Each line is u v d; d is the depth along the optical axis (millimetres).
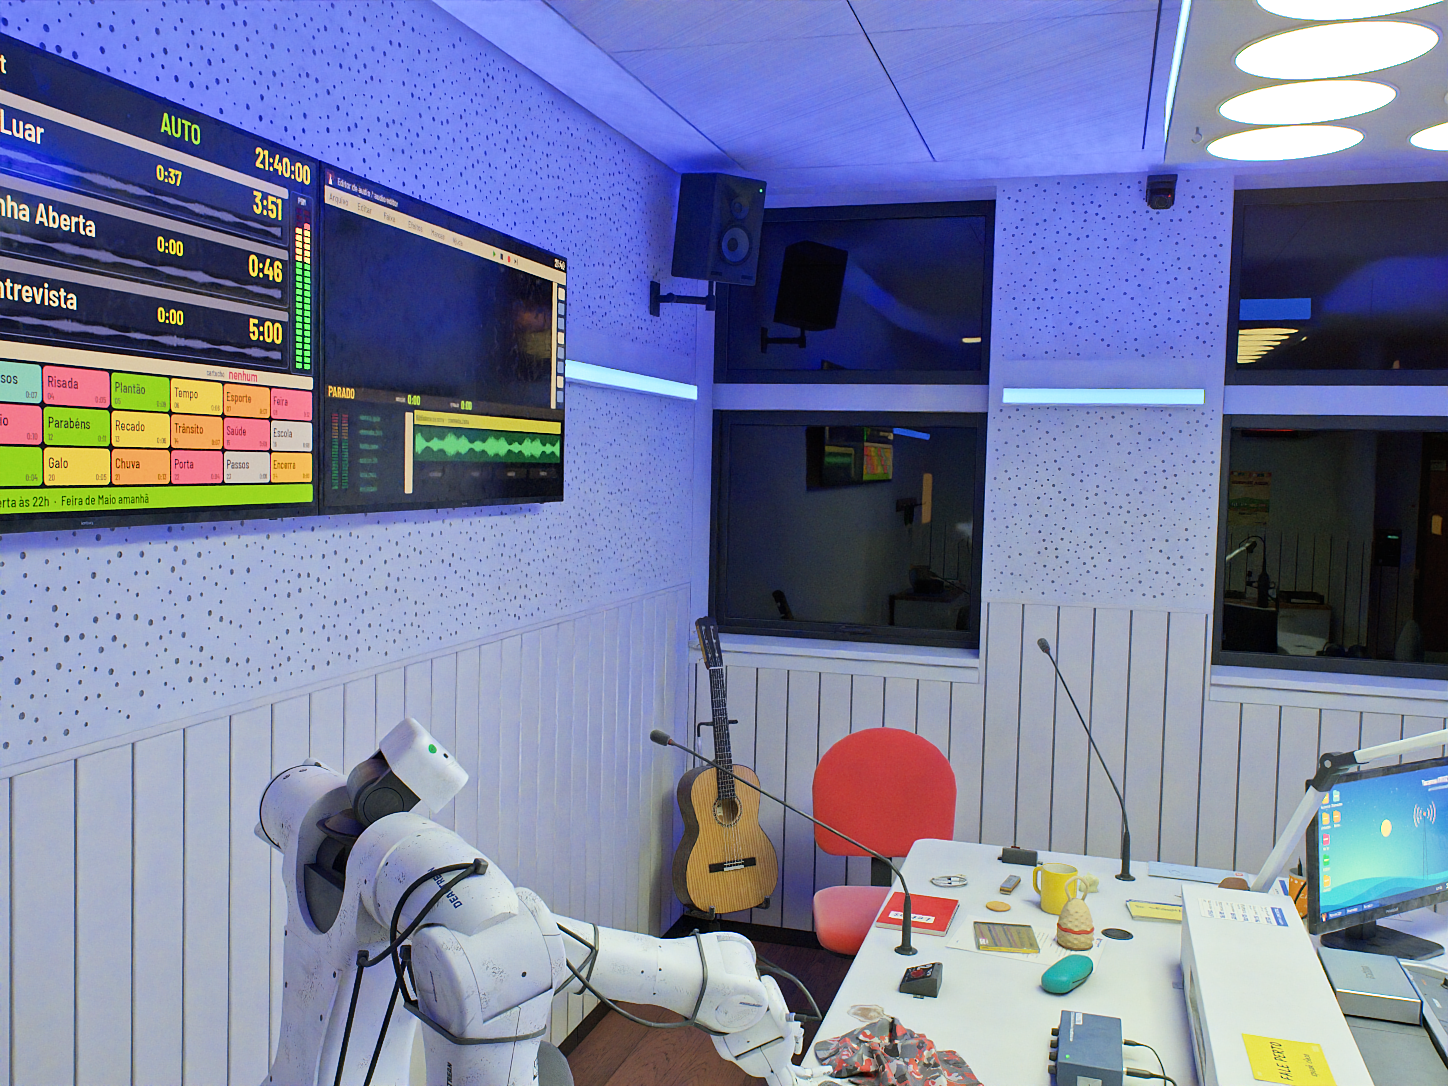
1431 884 2783
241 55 2206
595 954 1519
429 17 2794
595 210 3721
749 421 4880
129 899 2026
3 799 1786
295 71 2350
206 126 2004
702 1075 3683
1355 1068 1816
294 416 2246
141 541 2021
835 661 4568
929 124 3649
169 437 1951
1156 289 4200
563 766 3651
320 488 2330
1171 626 4236
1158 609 4245
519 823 3389
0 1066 1803
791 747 4636
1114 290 4238
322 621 2496
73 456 1773
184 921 2157
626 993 1541
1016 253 4323
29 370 1696
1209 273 4155
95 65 1897
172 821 2111
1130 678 4282
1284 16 1876
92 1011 1962
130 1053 2044
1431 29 1921
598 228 3748
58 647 1870
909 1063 2113
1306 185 4237
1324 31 1940
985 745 4432
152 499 1921
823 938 3561
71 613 1891
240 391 2104
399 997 1238
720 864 4280
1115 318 4241
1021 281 4322
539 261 3176
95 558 1931
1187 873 3186
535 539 3415
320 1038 1208
